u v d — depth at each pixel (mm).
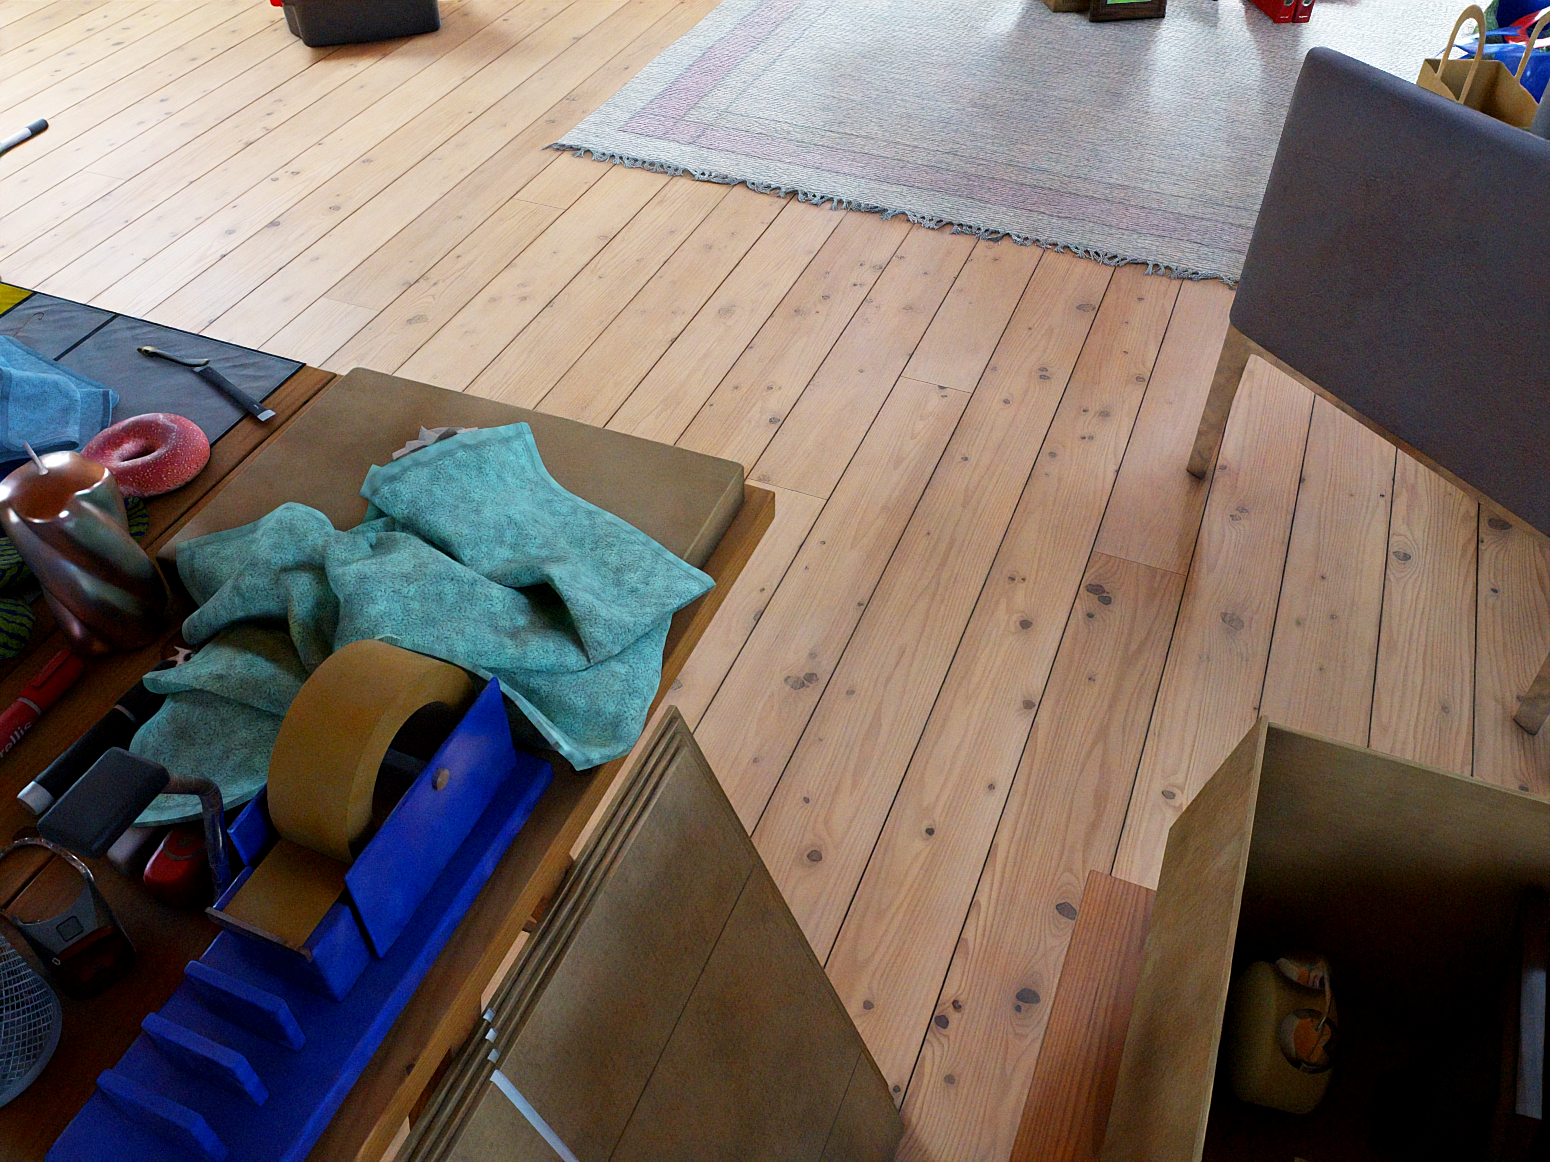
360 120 3113
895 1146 1351
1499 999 884
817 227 2741
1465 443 1654
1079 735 1757
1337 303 1746
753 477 2147
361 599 743
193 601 878
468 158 2969
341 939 626
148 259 2653
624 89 3222
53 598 813
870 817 1661
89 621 811
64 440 981
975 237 2705
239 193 2853
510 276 2599
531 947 915
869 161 2943
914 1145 1360
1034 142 3014
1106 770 1714
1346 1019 983
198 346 1096
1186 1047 701
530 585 800
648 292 2556
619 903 965
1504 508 1658
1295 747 831
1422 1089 887
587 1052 928
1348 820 857
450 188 2866
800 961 1192
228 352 1090
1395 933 916
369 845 620
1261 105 3166
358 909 626
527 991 892
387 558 771
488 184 2878
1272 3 3540
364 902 627
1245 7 3628
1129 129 3066
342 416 970
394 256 2656
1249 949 992
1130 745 1744
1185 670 1841
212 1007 631
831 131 3053
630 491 907
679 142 3011
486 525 819
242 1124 600
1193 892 811
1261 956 993
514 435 886
